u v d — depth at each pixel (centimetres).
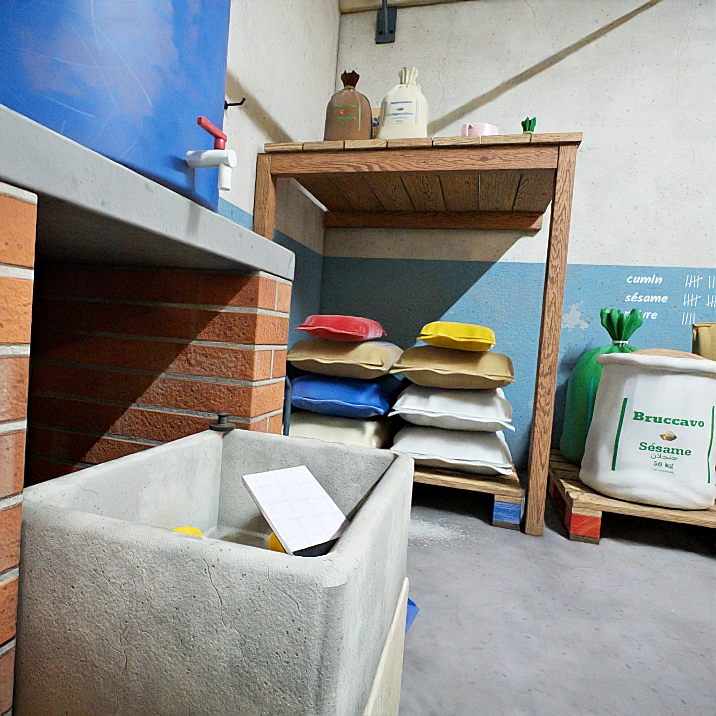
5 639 39.8
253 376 80.9
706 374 146.0
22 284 38.6
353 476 73.1
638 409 150.1
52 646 40.3
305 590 34.1
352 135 171.4
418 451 168.1
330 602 34.1
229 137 157.0
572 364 225.8
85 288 89.7
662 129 214.6
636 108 217.2
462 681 84.3
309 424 183.5
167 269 84.9
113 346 88.2
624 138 218.7
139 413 87.0
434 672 86.1
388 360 181.1
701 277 211.3
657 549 149.1
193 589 36.6
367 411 177.6
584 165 223.3
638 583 125.7
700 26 210.1
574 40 223.5
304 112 216.7
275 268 85.5
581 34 222.7
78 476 51.1
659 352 154.0
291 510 64.5
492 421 160.1
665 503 147.6
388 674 57.8
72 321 90.6
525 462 232.1
